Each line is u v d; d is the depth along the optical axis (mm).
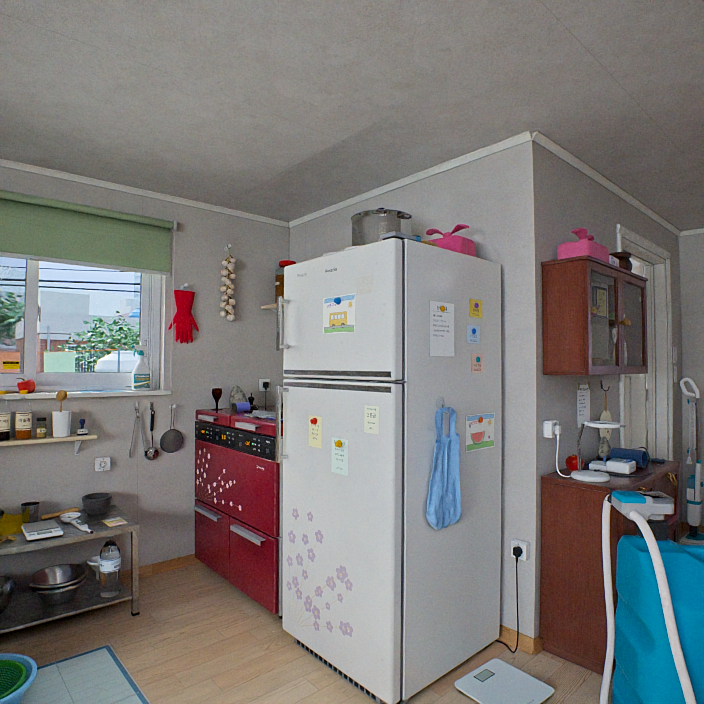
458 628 1920
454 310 1936
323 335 2002
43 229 2488
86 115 1967
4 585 2209
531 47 1533
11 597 2111
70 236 2574
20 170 2433
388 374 1714
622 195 2816
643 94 1781
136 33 1468
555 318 2076
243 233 3297
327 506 1956
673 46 1492
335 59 1617
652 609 1432
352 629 1823
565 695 1763
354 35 1493
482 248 2304
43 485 2478
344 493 1879
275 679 1878
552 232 2219
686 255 3597
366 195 2907
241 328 3274
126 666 1932
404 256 1755
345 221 3072
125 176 2637
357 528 1818
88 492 2623
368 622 1760
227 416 2666
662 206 3056
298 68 1668
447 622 1873
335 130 2127
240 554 2525
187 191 2883
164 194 2912
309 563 2038
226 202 3087
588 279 1982
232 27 1452
